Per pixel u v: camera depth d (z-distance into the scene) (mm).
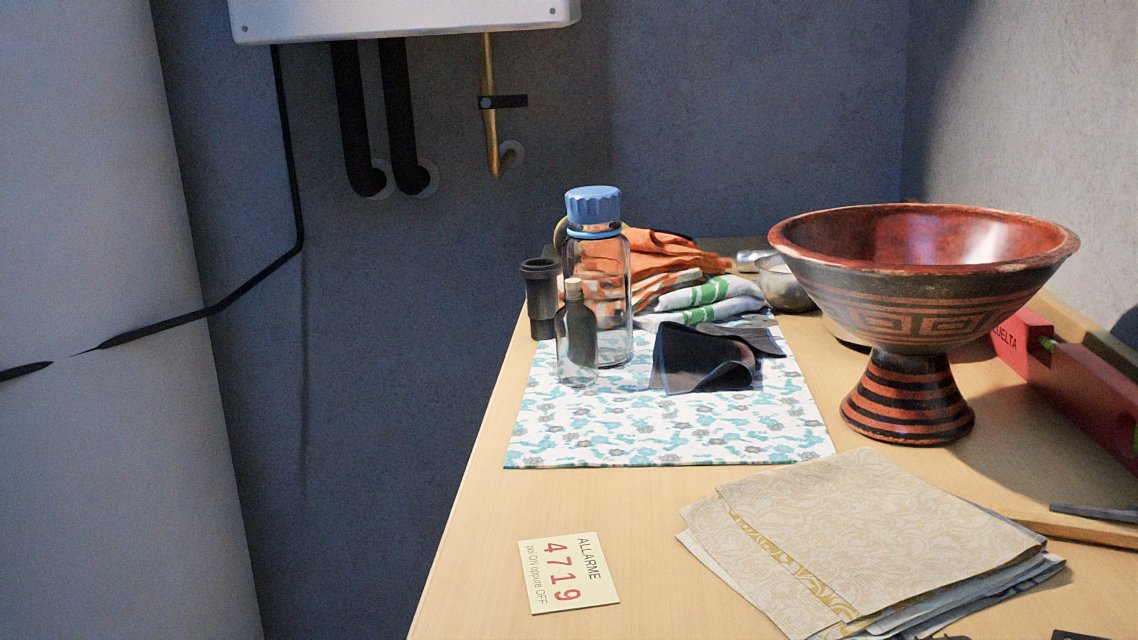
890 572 575
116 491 1168
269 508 1755
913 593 556
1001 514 641
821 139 1485
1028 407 825
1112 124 828
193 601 1294
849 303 719
